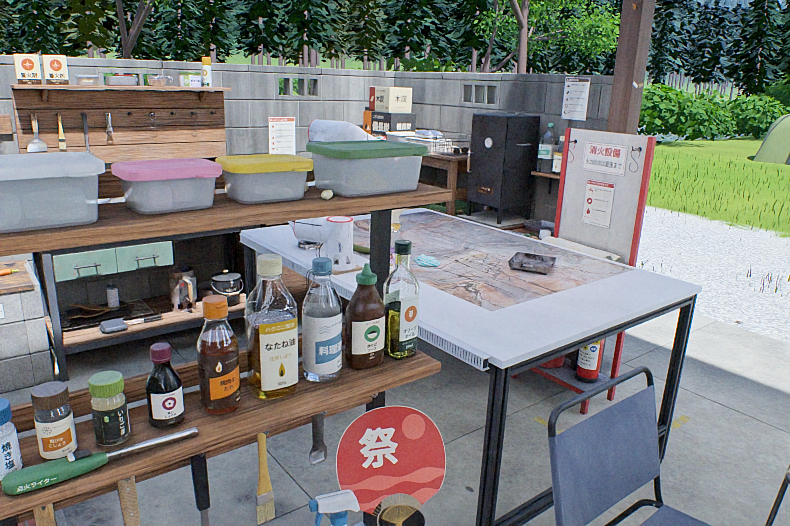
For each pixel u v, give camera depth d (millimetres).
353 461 1221
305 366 1033
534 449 2922
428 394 3410
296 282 4176
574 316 2178
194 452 851
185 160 853
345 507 1116
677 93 21137
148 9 17649
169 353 862
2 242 637
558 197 3480
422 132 4185
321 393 1000
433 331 2008
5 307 3120
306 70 4438
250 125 4285
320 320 994
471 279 2548
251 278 3284
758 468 2815
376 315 1067
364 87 4793
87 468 765
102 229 698
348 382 1040
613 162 3164
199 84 3822
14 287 3115
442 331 2006
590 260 2901
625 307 2288
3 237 642
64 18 42434
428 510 2473
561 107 3686
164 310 3899
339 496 1112
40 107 3385
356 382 1041
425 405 3291
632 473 1886
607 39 28312
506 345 1913
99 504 2420
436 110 4592
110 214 765
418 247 3014
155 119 3796
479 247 3058
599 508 1777
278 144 4447
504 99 4039
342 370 1083
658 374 3747
